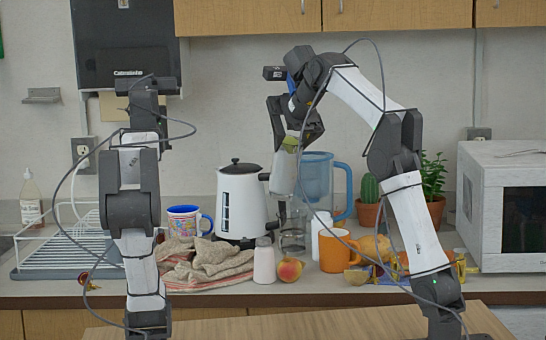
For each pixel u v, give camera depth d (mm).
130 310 1294
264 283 1752
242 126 2250
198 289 1714
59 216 2321
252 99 2230
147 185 1143
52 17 2203
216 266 1812
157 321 1318
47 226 2296
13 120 2278
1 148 2300
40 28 2212
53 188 2321
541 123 2206
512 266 1745
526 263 1742
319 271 1835
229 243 2011
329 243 1797
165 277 1815
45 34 2215
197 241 1886
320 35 2179
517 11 1835
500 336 1450
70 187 2317
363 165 2259
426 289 1359
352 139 2243
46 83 2248
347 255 1818
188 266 1838
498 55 2169
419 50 2176
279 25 1869
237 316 1751
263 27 1871
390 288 1711
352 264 1814
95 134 2276
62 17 2202
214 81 2223
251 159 2271
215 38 2195
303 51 1576
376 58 2186
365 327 1509
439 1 1838
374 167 1410
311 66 1520
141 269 1223
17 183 2322
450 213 2186
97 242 2108
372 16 1853
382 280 1758
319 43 2184
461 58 2175
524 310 1705
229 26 1875
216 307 1715
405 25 1854
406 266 1739
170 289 1733
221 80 2222
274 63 2203
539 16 1835
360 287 1723
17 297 1732
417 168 1413
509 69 2176
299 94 1586
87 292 1743
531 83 2182
